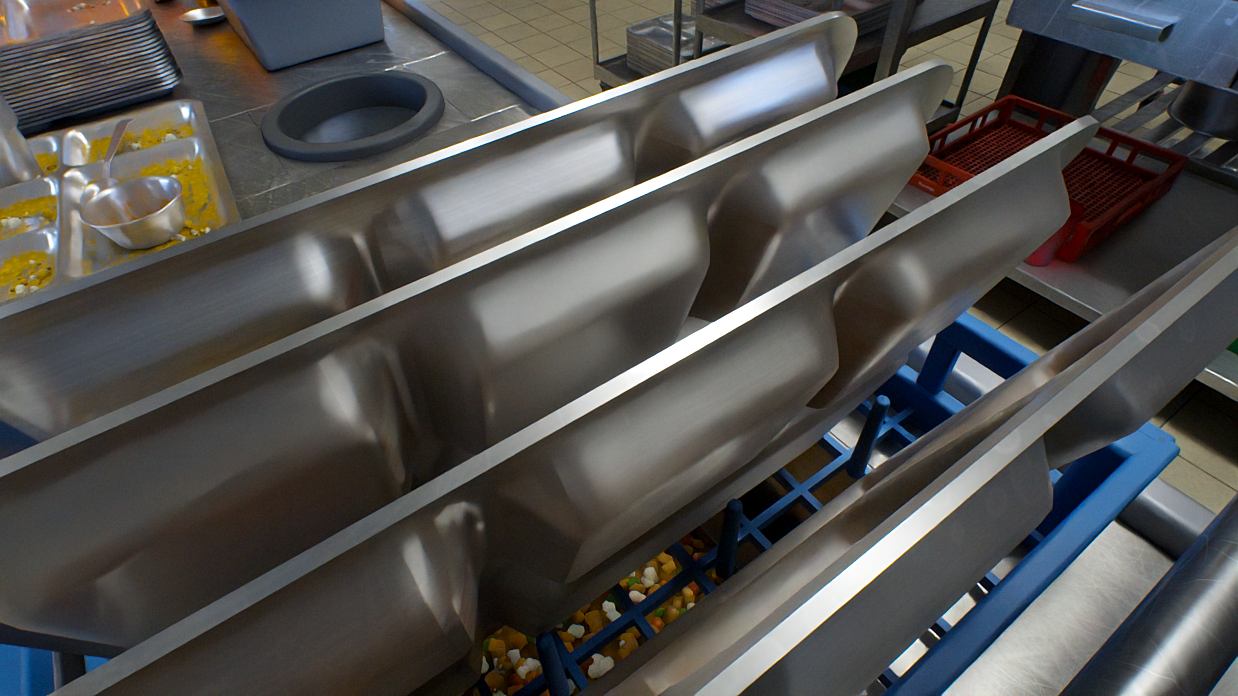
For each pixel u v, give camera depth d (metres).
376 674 0.127
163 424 0.147
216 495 0.152
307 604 0.120
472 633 0.178
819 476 0.412
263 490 0.158
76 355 0.176
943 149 1.924
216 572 0.178
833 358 0.174
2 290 0.610
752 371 0.162
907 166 0.252
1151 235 1.649
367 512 0.208
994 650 0.350
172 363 0.186
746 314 0.149
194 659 0.113
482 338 0.178
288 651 0.119
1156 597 0.223
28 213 0.702
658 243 0.201
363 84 0.897
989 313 1.762
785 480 0.413
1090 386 0.130
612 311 0.196
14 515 0.137
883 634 0.120
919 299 0.188
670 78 0.242
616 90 0.233
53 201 0.717
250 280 0.194
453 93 0.866
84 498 0.142
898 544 0.109
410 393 0.205
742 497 0.595
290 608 0.119
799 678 0.112
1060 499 0.360
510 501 0.148
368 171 0.735
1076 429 0.162
